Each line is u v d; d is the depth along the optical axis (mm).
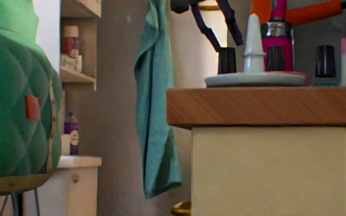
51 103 1289
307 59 1626
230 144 553
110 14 3333
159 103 3088
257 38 591
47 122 1274
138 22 3311
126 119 3291
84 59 3187
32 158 1211
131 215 3261
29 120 1182
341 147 540
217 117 545
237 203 549
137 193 3263
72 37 3029
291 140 546
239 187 549
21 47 1197
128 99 3296
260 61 589
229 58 820
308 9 1528
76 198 2741
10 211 2626
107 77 3317
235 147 552
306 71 1625
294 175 544
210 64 3250
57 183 2637
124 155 3282
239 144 552
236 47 1631
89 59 3183
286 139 547
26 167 1186
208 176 553
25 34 1372
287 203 544
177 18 3286
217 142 554
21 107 1160
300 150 545
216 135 555
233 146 552
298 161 544
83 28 3196
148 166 3062
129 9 3321
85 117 3320
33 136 1216
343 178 539
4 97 1119
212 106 546
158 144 3058
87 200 2895
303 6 1634
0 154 1107
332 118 533
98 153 3301
